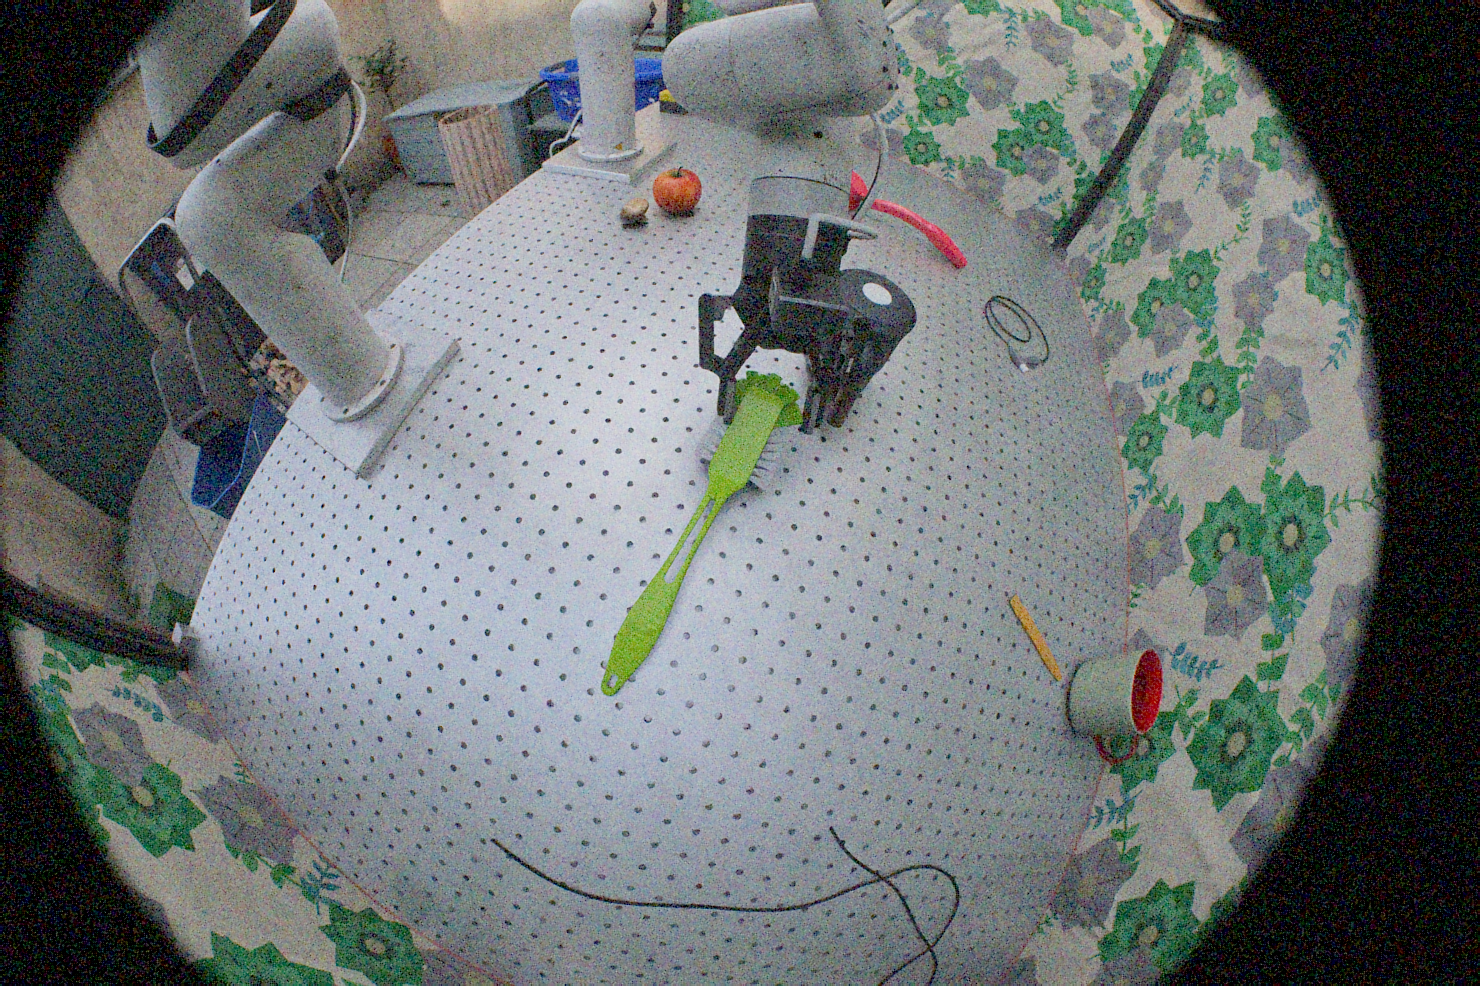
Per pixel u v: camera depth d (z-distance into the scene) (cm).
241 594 28.7
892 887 22.2
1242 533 16.6
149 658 16.3
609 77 46.7
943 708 29.9
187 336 49.0
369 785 23.7
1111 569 35.9
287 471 35.5
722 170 63.7
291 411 36.9
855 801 26.6
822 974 18.0
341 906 13.9
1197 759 11.8
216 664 24.5
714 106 18.9
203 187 10.5
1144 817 14.2
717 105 18.8
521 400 40.7
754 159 24.8
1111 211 47.3
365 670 28.3
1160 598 28.0
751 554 35.5
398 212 179.4
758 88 16.4
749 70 15.4
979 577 35.3
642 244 52.2
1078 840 20.9
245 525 32.1
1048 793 24.9
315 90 13.5
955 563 35.8
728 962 19.3
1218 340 22.4
